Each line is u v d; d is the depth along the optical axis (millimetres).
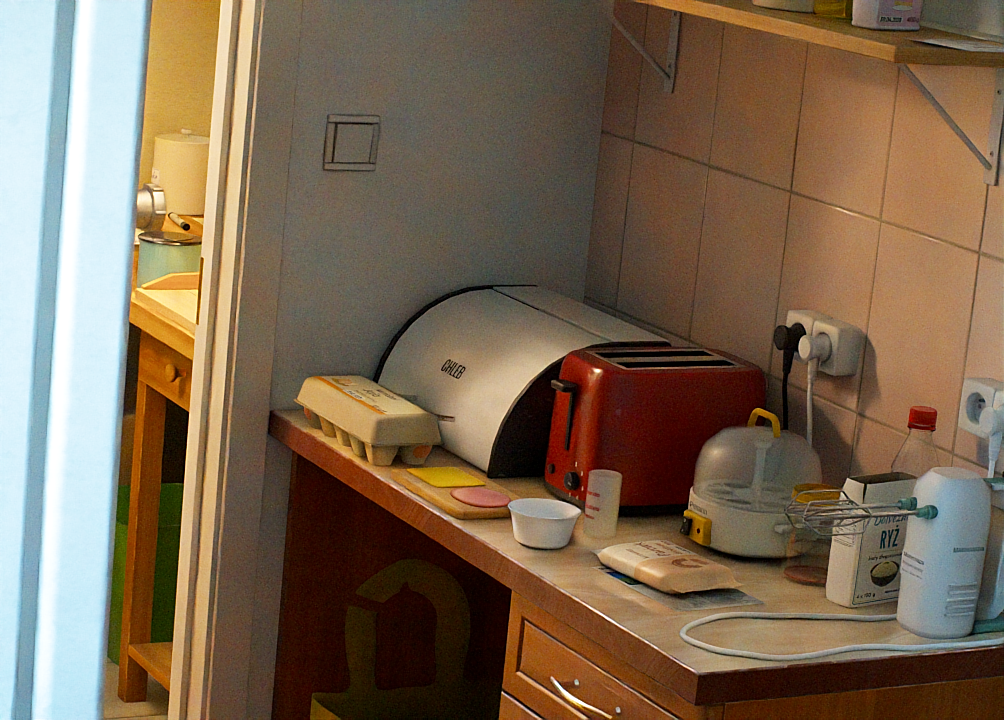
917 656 3094
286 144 3850
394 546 4070
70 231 1775
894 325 3465
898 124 3450
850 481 3234
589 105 4076
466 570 4138
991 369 3295
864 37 3147
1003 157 3268
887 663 3076
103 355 1802
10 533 1800
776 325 3697
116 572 5323
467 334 3880
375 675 4106
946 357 3372
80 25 1748
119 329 1804
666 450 3551
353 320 3976
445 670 4141
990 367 3297
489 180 4027
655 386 3526
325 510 4003
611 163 4068
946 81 3362
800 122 3639
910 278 3434
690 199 3880
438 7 3924
